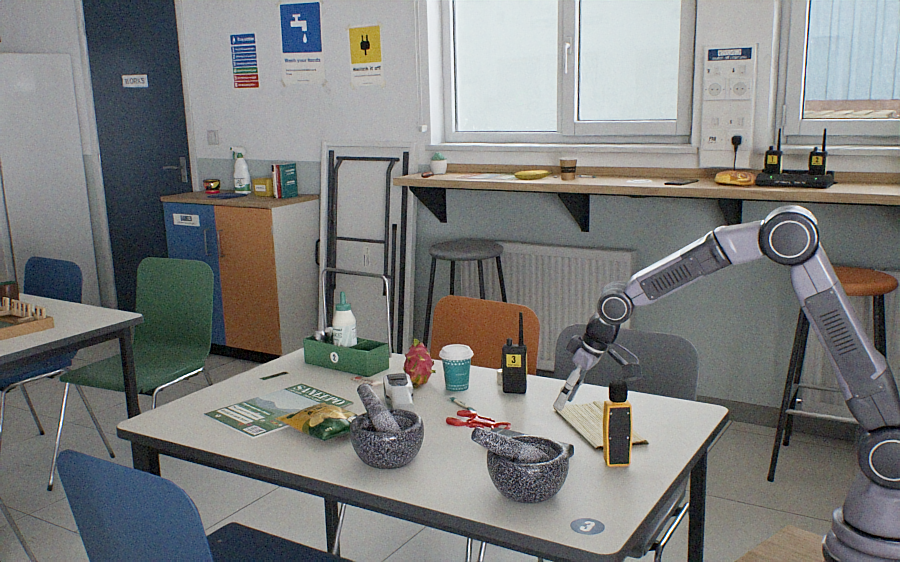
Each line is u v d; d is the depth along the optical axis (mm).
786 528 1816
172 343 3598
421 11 4307
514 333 2694
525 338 2670
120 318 2983
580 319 4087
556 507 1572
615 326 1455
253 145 5074
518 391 2138
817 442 3642
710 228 3778
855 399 1326
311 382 2275
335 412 1926
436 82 4419
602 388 2165
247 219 4670
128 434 1995
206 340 3523
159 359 3529
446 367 2161
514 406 2062
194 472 3540
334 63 4649
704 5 3605
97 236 5997
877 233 3440
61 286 3640
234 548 2053
